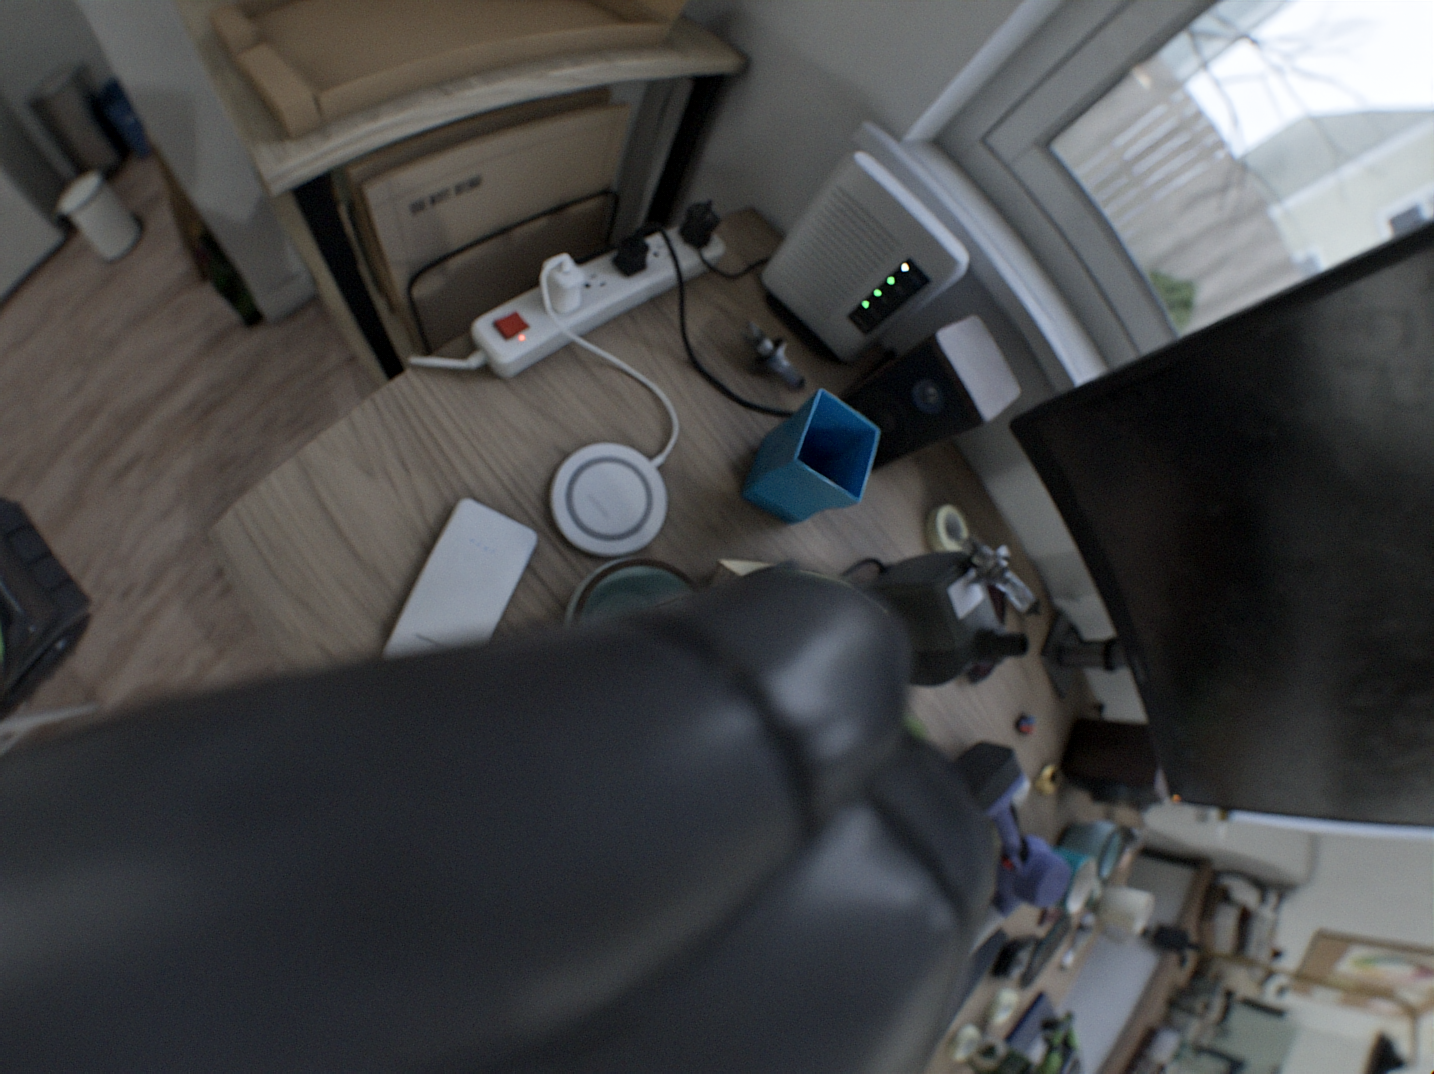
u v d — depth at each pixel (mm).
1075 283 368
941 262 309
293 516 270
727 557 386
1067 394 223
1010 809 376
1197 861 526
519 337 326
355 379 942
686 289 429
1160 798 366
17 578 57
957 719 444
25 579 64
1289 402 112
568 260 298
